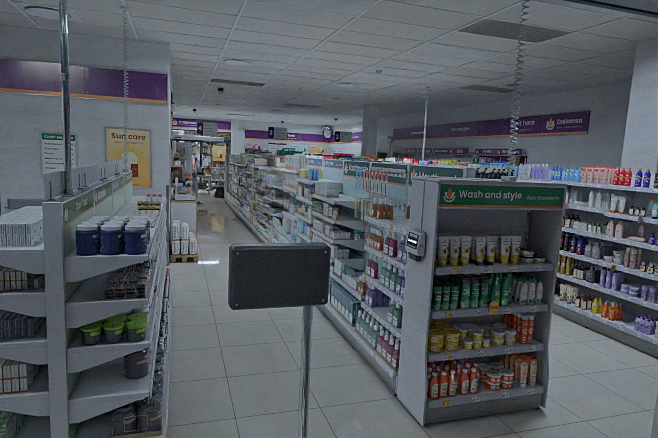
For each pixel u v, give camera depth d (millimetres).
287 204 8163
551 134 9444
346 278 4775
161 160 6899
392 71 8064
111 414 2569
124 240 2419
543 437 3088
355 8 4734
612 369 4192
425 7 4601
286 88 10765
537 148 9838
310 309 1086
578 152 8828
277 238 8202
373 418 3216
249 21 5416
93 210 3092
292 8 4851
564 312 5547
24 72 6198
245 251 1009
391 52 6633
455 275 3246
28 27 6156
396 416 3255
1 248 2247
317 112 16345
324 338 4585
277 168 8031
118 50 6517
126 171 5292
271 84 10257
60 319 2316
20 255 2236
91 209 3021
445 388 3155
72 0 4943
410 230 3191
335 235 5164
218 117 21113
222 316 5059
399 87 9766
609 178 5143
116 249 2391
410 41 5966
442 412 3181
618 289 5053
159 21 5595
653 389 3845
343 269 4963
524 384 3365
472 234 3260
